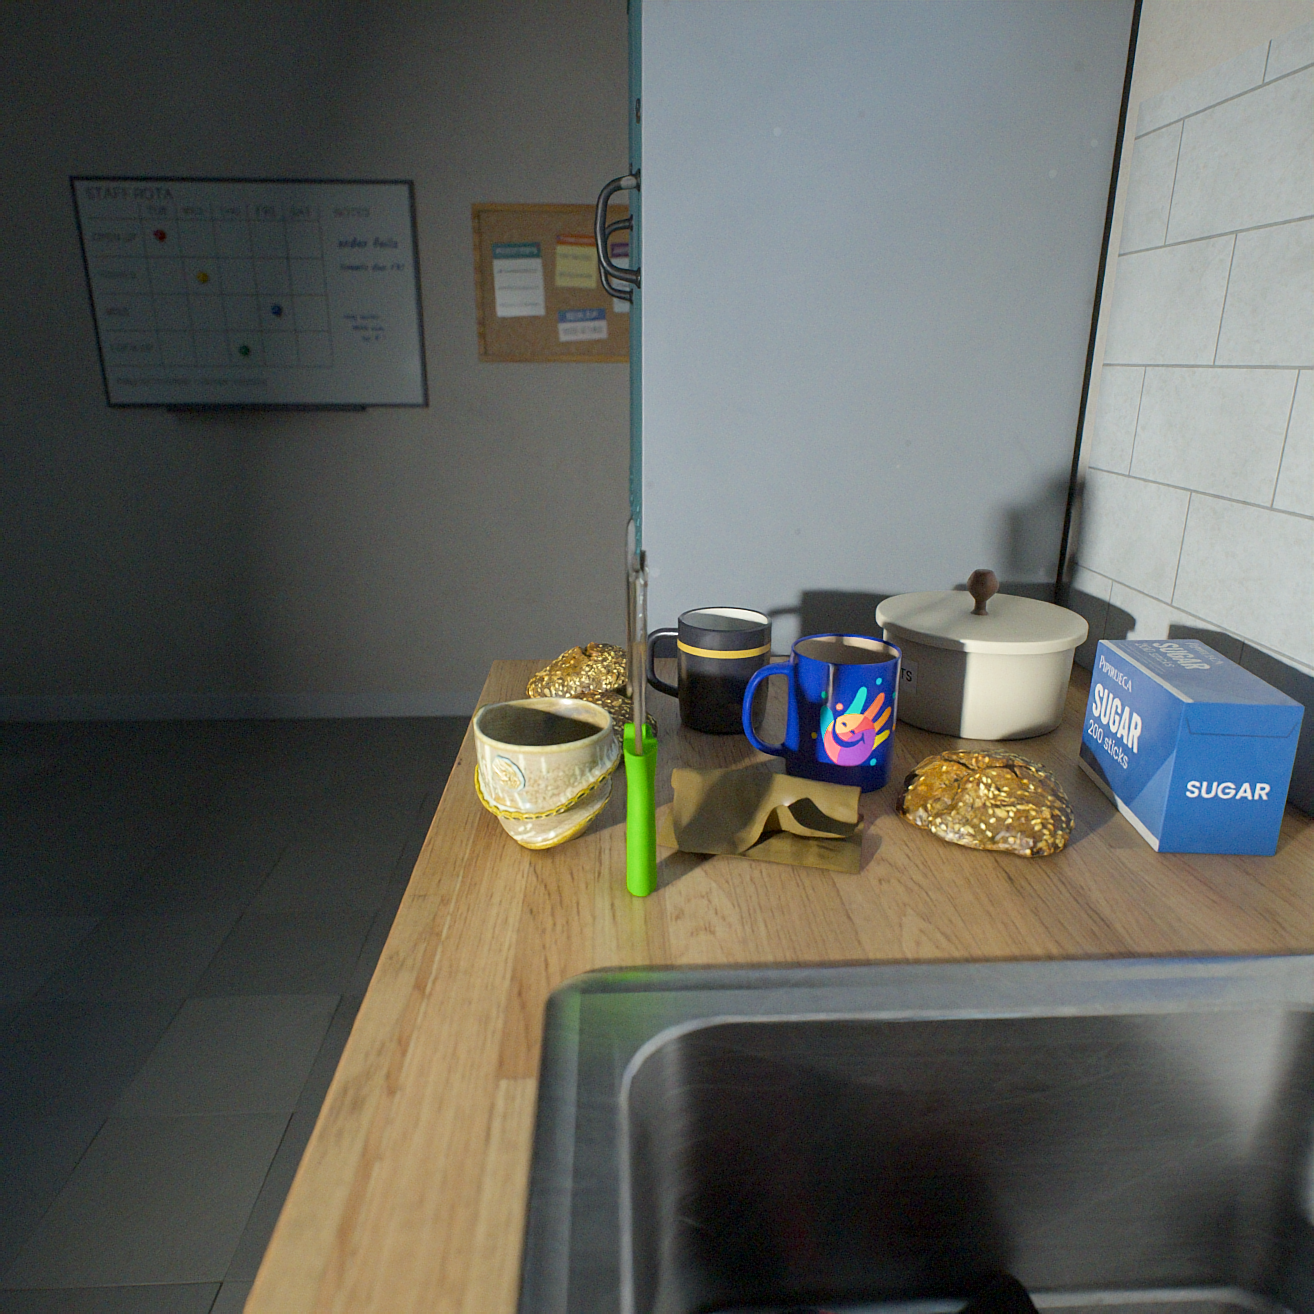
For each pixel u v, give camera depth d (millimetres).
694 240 897
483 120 2781
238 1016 1812
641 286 922
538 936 519
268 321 2904
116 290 2858
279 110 2748
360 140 2781
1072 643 768
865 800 680
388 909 2164
